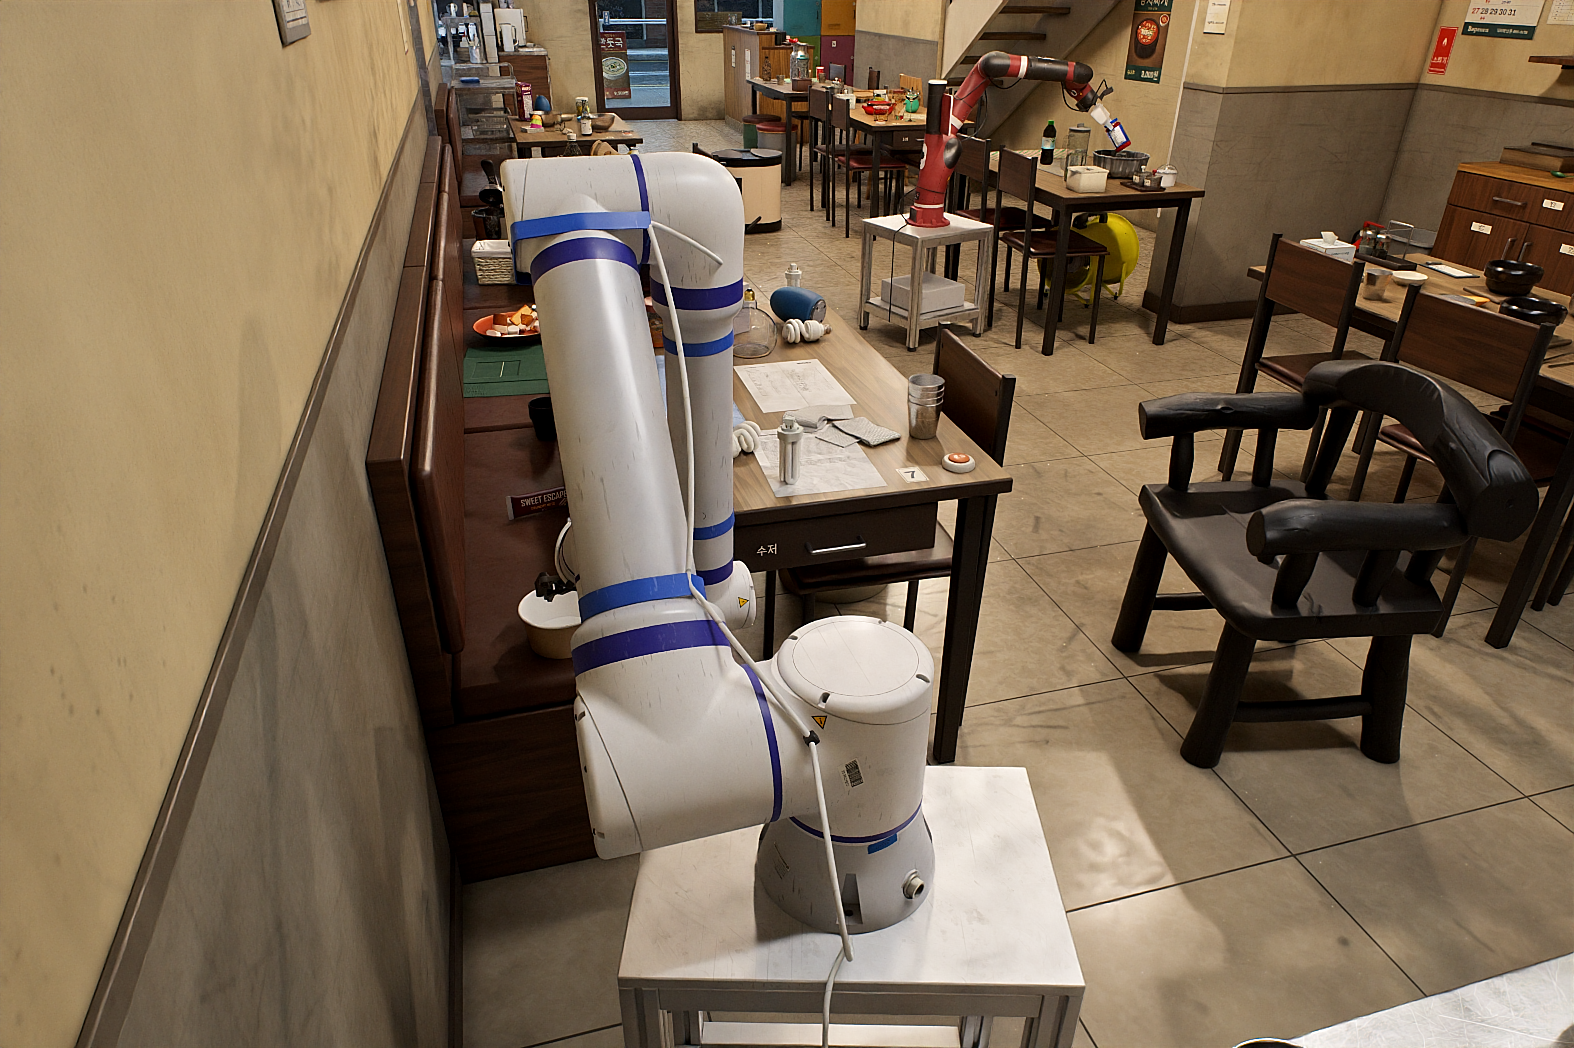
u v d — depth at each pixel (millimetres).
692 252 1129
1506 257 4088
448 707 1719
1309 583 2082
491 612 1933
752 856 1133
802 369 2356
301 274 1212
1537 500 1878
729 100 11285
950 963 1012
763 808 942
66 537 515
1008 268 5486
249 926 705
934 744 2226
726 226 1130
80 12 627
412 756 1562
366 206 1928
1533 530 2474
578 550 1003
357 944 1024
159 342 689
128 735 557
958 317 4720
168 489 669
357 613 1264
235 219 936
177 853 585
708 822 929
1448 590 2597
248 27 1101
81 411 552
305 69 1438
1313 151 4814
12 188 507
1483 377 2401
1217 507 2378
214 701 682
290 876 820
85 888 486
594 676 941
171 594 649
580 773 1865
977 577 2133
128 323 638
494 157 6709
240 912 690
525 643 1844
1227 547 2212
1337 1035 739
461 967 1738
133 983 507
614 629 936
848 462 1907
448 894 1765
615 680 928
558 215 1057
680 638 940
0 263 484
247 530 840
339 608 1158
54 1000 445
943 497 1834
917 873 1058
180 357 729
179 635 654
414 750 1591
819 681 957
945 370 2221
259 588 827
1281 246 3017
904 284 4746
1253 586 2070
